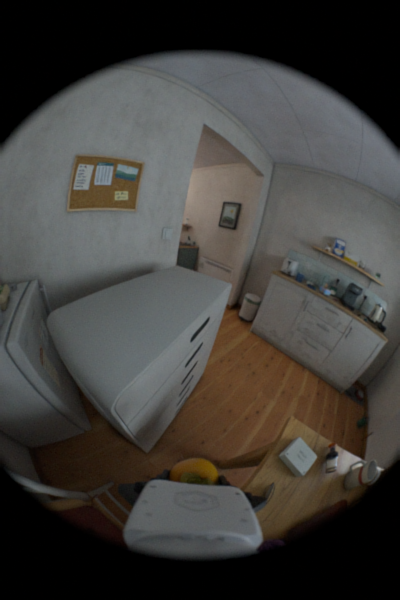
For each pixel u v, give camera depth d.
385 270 0.796
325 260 1.412
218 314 0.795
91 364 0.246
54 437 0.379
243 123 0.744
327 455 0.172
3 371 0.168
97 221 0.671
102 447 0.545
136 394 0.273
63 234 0.559
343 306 1.086
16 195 0.217
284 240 1.747
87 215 0.610
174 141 0.644
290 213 1.564
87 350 0.270
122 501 0.262
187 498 0.057
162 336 0.369
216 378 1.254
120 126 0.379
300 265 1.673
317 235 1.400
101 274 0.849
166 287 0.624
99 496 0.230
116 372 0.250
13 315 0.279
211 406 1.007
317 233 1.391
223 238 2.458
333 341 1.166
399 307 0.675
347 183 0.820
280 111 0.391
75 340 0.280
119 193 0.660
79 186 0.478
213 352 1.537
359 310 1.167
